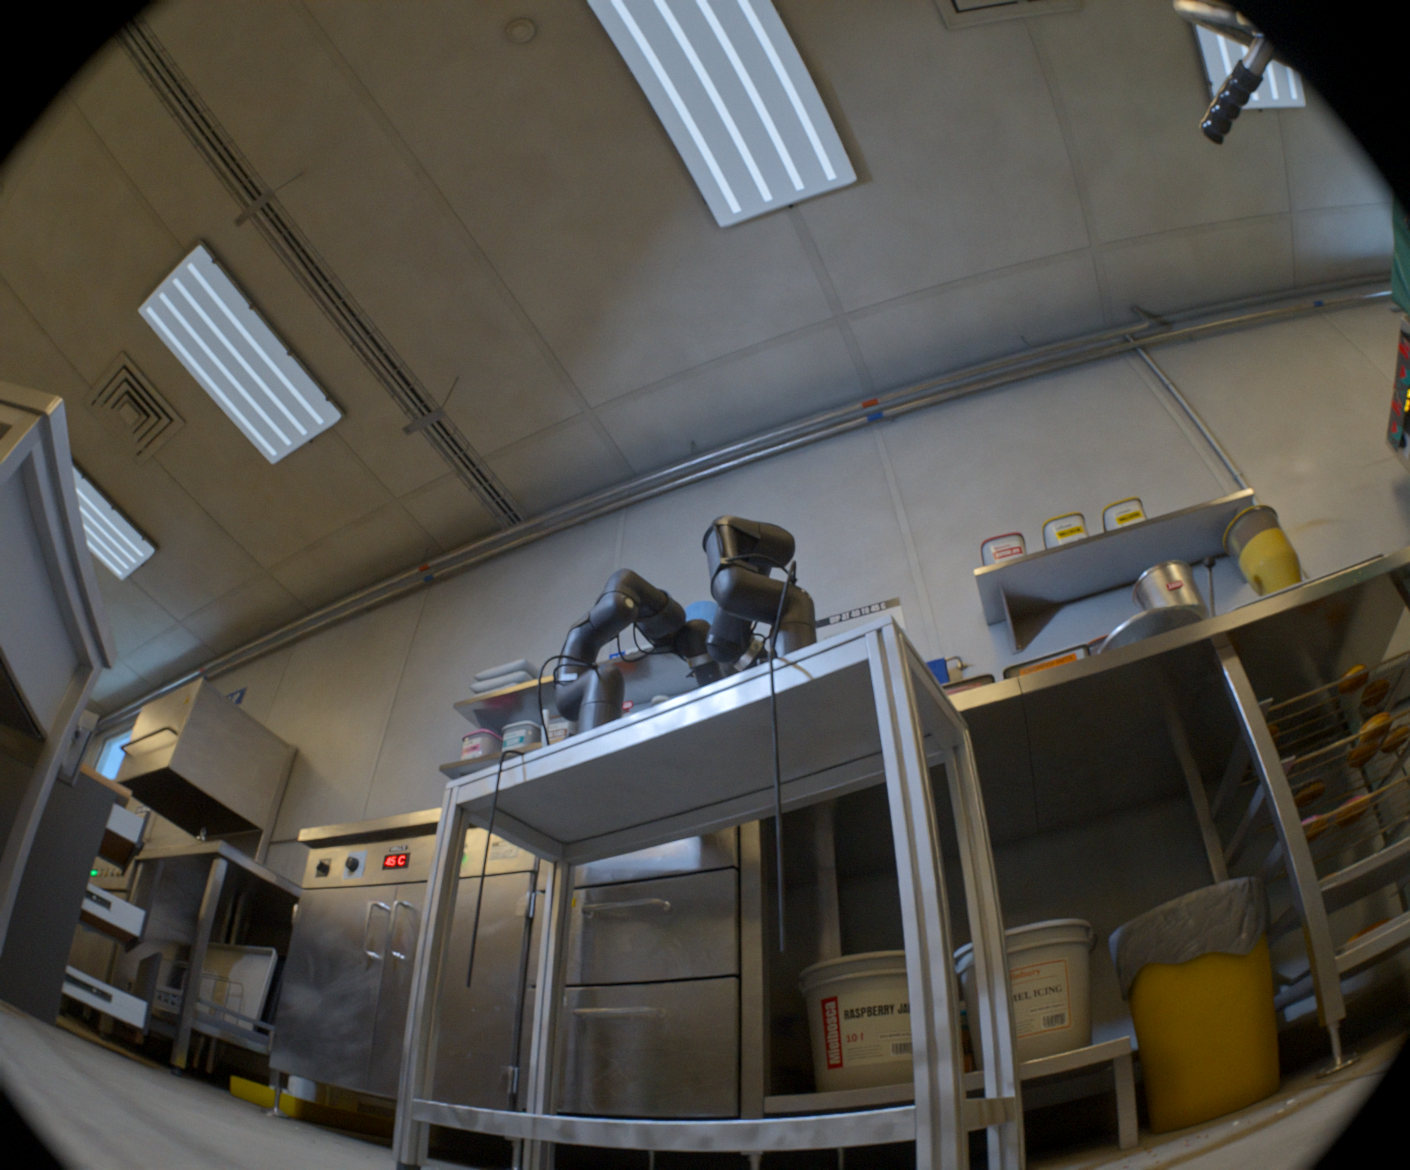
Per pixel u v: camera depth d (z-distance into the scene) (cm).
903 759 81.8
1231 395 228.6
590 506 366.7
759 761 119.5
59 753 103.6
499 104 217.8
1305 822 98.2
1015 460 261.7
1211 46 155.9
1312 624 110.7
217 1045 237.2
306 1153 76.4
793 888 159.9
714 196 243.1
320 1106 165.8
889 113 218.0
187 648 476.2
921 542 258.6
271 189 209.8
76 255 233.9
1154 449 233.2
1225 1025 82.0
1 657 83.5
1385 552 160.1
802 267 273.3
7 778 142.1
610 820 137.6
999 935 87.6
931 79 204.4
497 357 307.7
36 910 133.3
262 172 226.1
